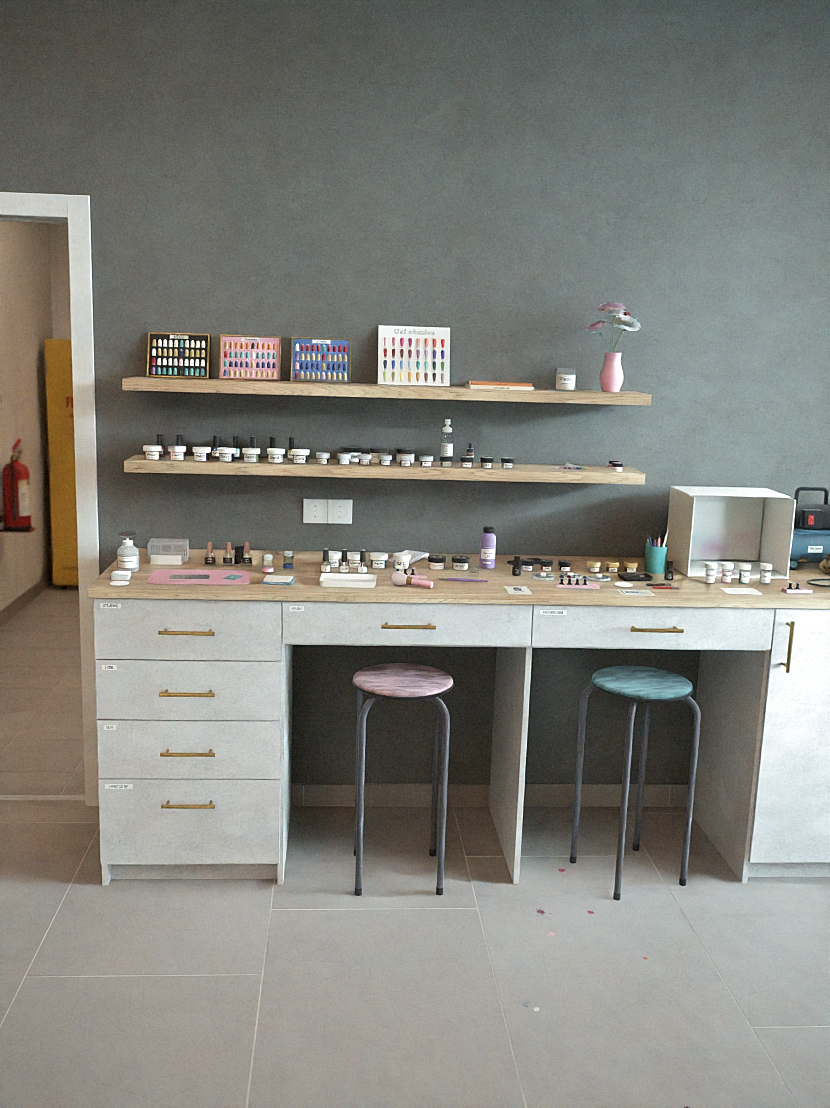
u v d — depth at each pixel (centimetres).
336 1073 245.6
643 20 341.1
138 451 357.4
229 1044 254.4
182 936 299.5
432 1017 267.2
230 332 351.7
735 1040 262.1
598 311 358.4
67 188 339.4
